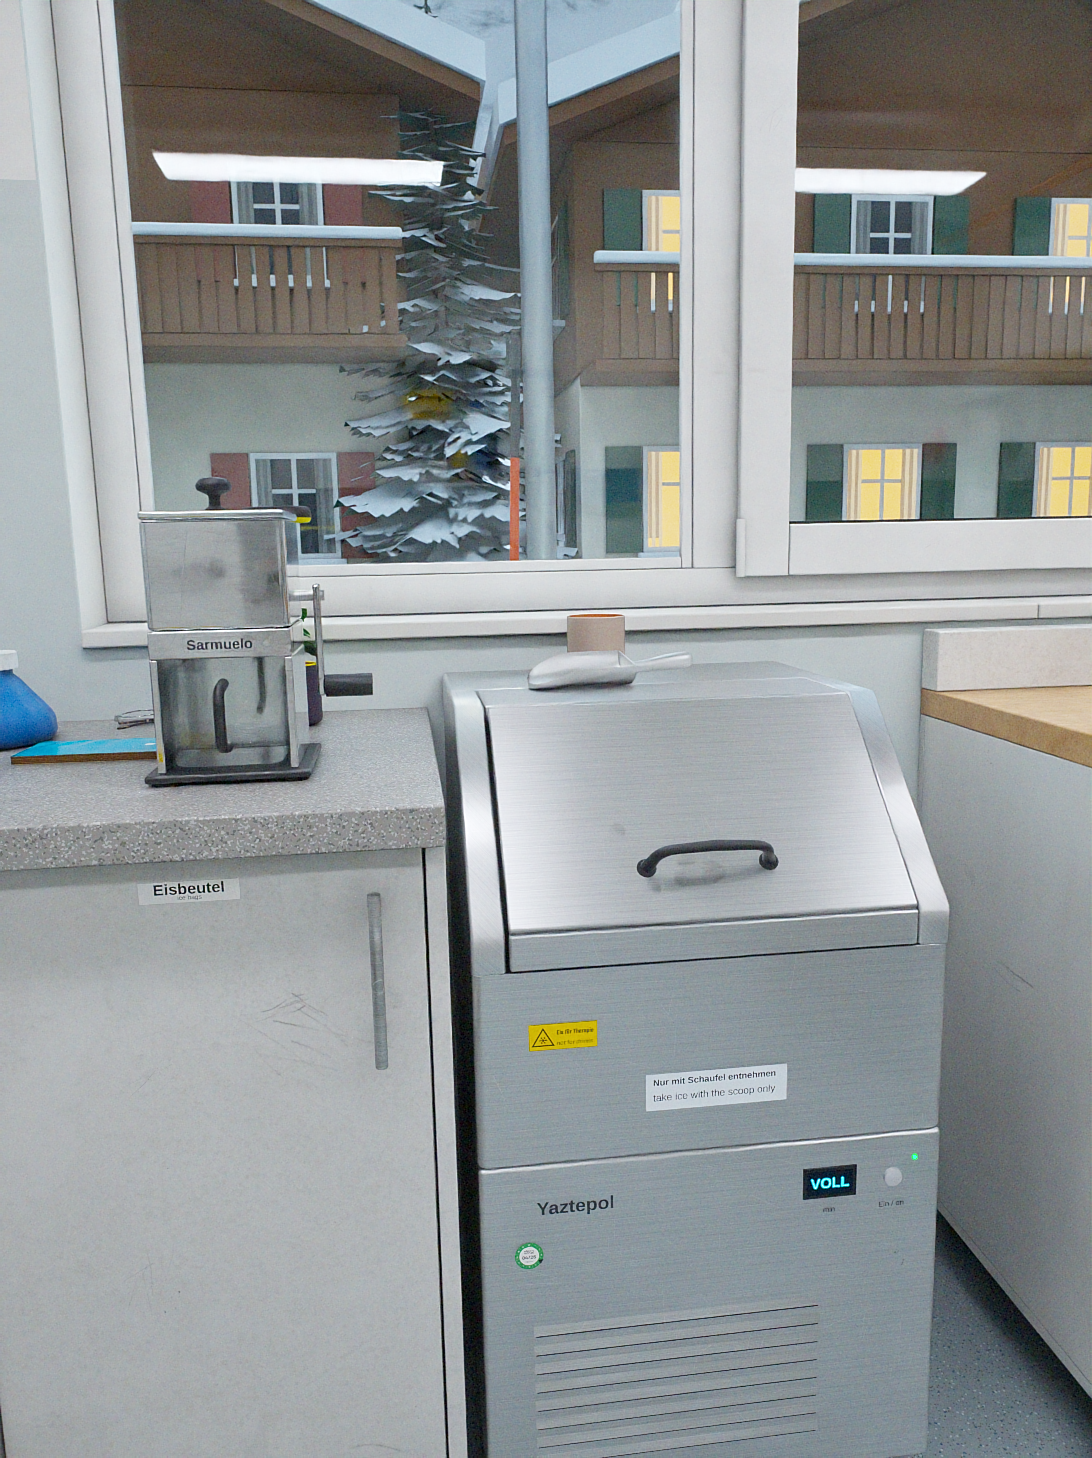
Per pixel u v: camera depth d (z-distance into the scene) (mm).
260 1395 1099
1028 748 1396
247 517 1052
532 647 1592
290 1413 1107
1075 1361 1353
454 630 1557
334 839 975
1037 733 1373
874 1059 1155
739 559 1714
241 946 1020
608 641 1471
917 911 1128
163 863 998
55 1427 1075
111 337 1568
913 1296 1211
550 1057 1105
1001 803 1464
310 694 1416
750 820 1169
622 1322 1165
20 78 1385
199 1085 1037
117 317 1564
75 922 996
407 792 1035
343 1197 1076
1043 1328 1420
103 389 1578
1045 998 1381
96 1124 1030
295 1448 1114
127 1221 1050
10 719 1297
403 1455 1132
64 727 1462
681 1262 1165
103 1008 1013
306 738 1193
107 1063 1022
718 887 1119
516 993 1089
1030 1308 1448
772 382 1683
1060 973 1347
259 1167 1059
